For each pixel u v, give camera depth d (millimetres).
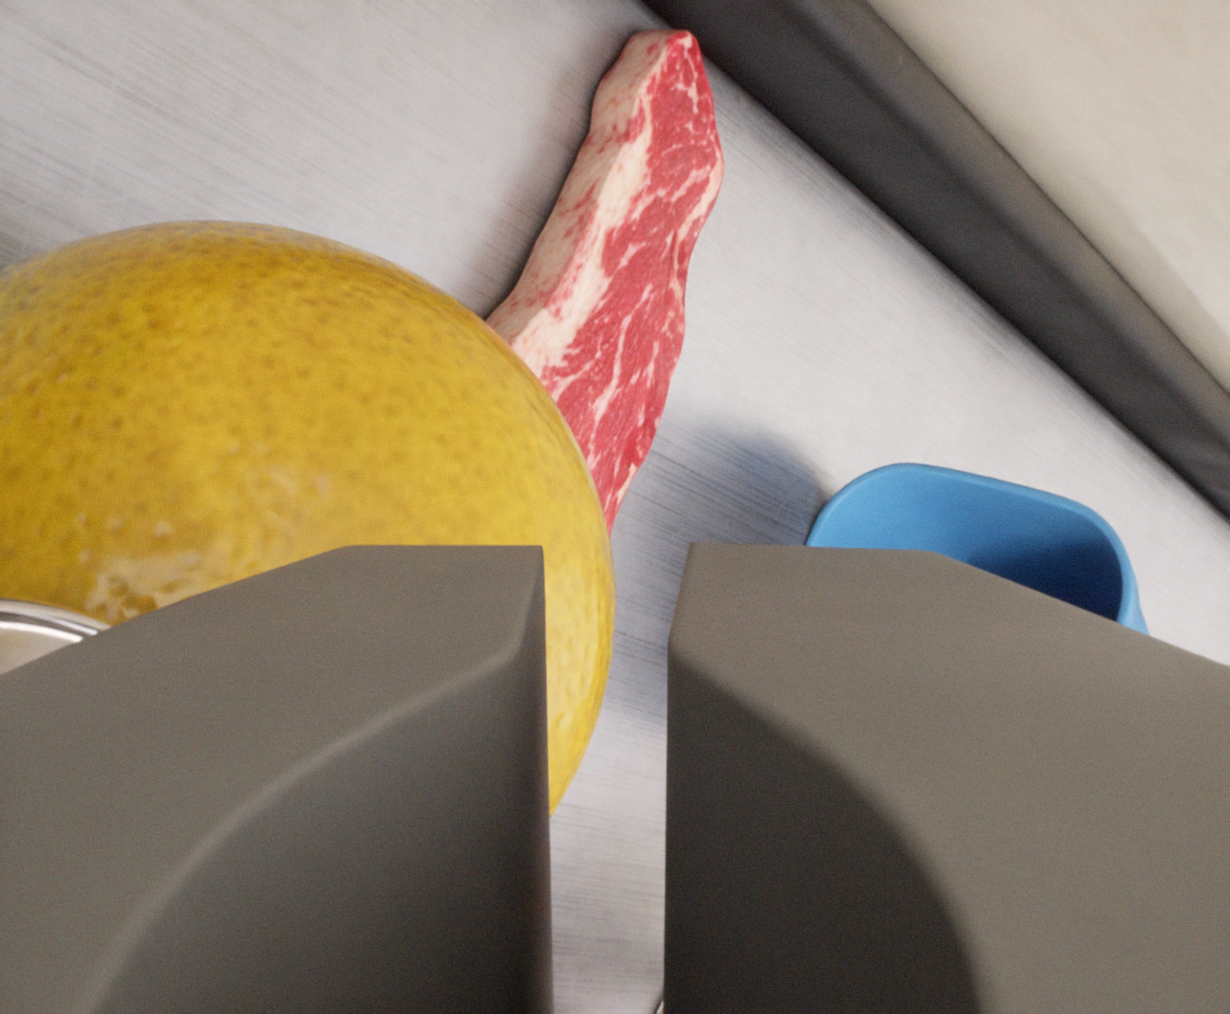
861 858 61
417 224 242
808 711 68
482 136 248
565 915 300
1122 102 282
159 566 136
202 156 212
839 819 63
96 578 136
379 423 144
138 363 142
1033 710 69
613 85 261
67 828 57
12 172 192
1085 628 82
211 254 153
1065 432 418
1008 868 54
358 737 66
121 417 140
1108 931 51
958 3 266
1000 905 52
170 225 162
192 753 63
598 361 261
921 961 55
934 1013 54
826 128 306
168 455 138
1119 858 55
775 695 70
